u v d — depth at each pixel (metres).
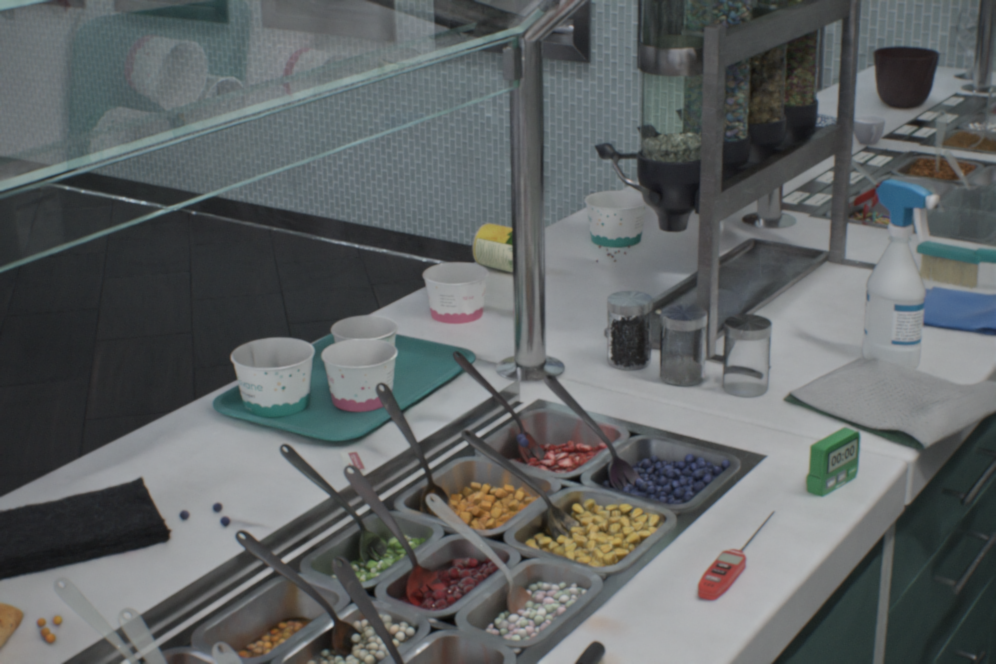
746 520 1.830
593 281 2.632
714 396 2.170
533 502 1.874
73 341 4.829
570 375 2.252
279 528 1.763
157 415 4.286
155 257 5.592
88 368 4.619
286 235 5.801
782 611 1.667
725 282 2.602
